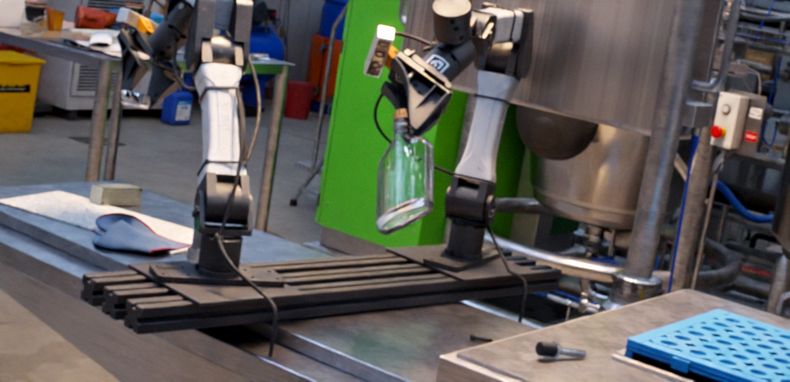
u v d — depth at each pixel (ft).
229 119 6.552
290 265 7.001
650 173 7.008
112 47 14.857
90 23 16.582
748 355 5.392
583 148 12.577
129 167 23.684
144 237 7.347
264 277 6.484
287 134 30.309
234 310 6.244
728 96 12.812
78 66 27.268
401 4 8.503
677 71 6.888
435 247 7.876
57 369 13.022
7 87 24.800
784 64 22.798
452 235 7.577
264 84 33.219
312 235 20.657
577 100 7.540
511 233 16.949
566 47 7.568
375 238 16.003
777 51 16.251
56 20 15.982
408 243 15.692
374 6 15.847
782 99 22.855
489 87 7.470
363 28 15.969
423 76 6.296
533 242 16.752
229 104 6.590
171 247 7.404
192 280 6.273
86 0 27.014
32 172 21.962
